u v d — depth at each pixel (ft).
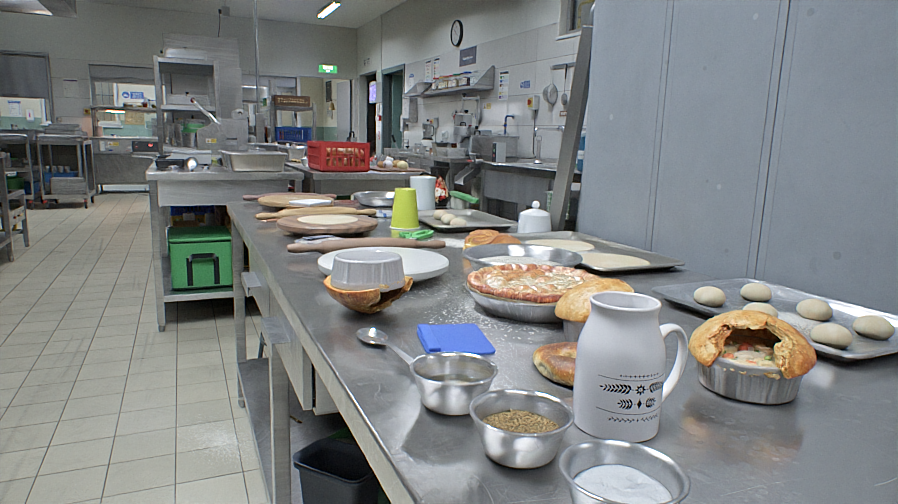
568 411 1.733
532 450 1.617
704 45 4.288
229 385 8.645
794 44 3.665
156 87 16.530
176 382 8.710
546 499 1.522
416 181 7.065
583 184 5.663
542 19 18.514
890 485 1.632
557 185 6.098
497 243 4.375
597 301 1.929
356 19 34.371
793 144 3.703
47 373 8.873
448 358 2.157
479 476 1.616
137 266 15.803
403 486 1.584
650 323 1.795
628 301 1.954
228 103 21.178
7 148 31.409
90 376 8.811
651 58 4.773
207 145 14.695
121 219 23.631
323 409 3.226
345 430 5.950
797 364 2.044
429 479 1.595
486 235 4.661
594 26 5.400
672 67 4.575
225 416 7.710
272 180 11.212
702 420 1.981
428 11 26.755
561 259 4.192
